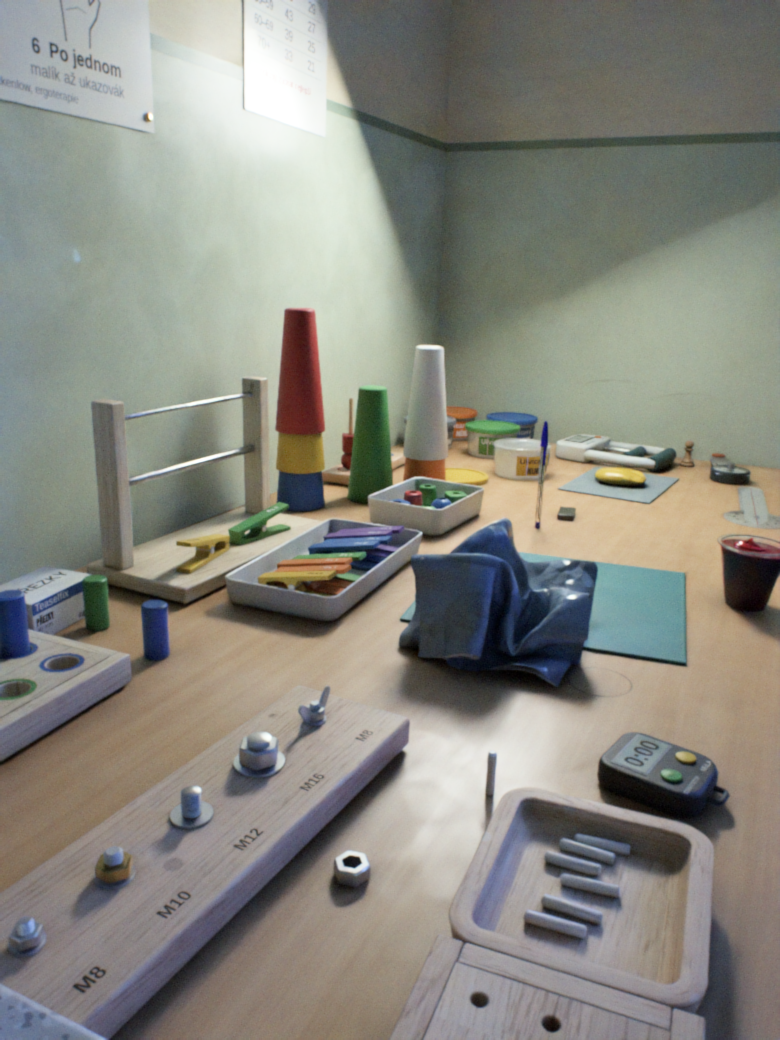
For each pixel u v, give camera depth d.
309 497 1.213
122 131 0.935
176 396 1.083
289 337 1.157
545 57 1.589
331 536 1.032
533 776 0.594
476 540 0.842
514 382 1.773
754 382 1.574
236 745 0.575
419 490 1.233
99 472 0.883
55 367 0.900
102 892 0.438
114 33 0.901
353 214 1.418
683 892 0.457
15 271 0.837
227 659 0.755
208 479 1.169
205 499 1.169
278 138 1.196
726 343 1.578
